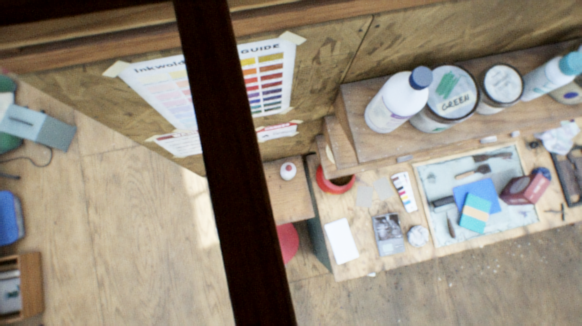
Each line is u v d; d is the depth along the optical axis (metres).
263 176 0.221
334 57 0.615
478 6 0.548
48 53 0.425
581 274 2.526
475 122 0.763
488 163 1.631
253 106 0.770
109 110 0.620
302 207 1.524
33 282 2.164
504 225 1.609
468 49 0.728
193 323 2.281
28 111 2.090
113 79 0.514
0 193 2.201
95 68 0.473
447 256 2.473
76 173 2.373
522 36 0.725
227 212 0.214
